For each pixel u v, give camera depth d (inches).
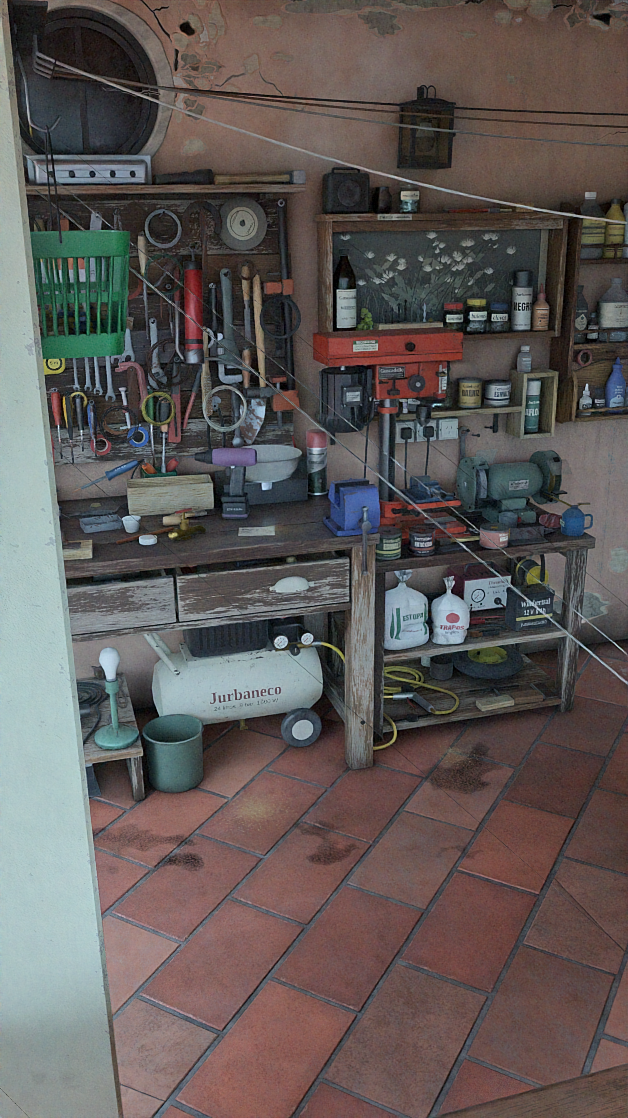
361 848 101.23
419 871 97.58
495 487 122.91
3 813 47.37
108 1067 54.30
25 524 43.08
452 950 86.98
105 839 103.15
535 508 132.20
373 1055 76.13
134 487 114.92
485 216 117.08
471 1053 76.18
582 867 97.80
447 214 115.69
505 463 125.10
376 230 114.65
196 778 112.21
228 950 87.29
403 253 120.06
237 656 117.21
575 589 122.49
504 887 95.06
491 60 115.78
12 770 46.76
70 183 104.28
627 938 88.09
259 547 101.51
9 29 36.96
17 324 40.28
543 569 125.70
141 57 106.46
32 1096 53.49
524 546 117.41
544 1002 81.05
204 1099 72.42
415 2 111.18
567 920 90.47
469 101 116.64
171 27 105.06
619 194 125.93
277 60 109.06
